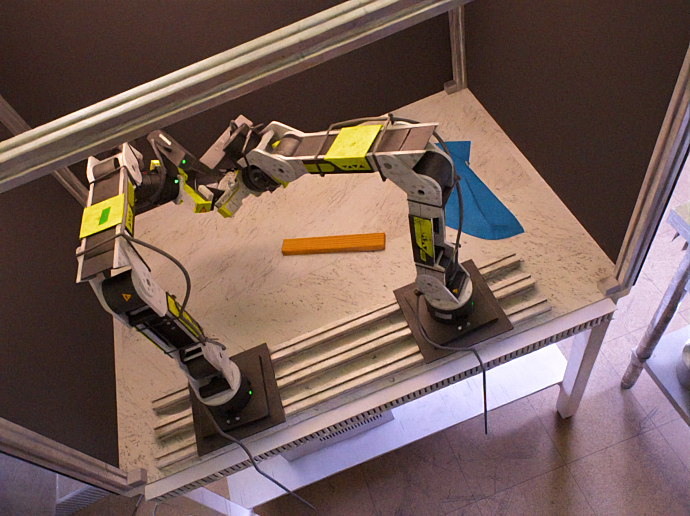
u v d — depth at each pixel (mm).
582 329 1074
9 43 1101
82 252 747
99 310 1282
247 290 1285
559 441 1681
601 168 1001
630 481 1575
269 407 1058
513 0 1073
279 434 1062
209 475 1050
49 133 473
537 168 1275
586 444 1658
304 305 1222
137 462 1096
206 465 1061
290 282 1269
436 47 1420
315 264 1281
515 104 1254
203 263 1369
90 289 1280
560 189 1201
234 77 467
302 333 1180
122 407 1180
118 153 969
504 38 1176
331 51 476
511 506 1609
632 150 888
